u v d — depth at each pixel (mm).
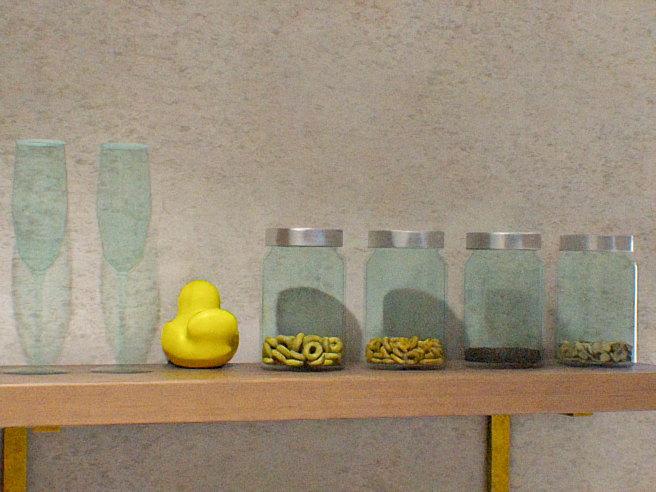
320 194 1673
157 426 1605
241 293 1639
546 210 1772
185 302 1538
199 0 1625
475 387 1478
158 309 1606
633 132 1815
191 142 1621
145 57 1604
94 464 1581
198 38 1625
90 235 1581
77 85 1578
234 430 1635
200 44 1625
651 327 1822
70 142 1575
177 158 1615
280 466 1653
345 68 1684
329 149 1677
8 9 1553
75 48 1577
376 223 1696
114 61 1592
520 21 1763
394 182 1704
